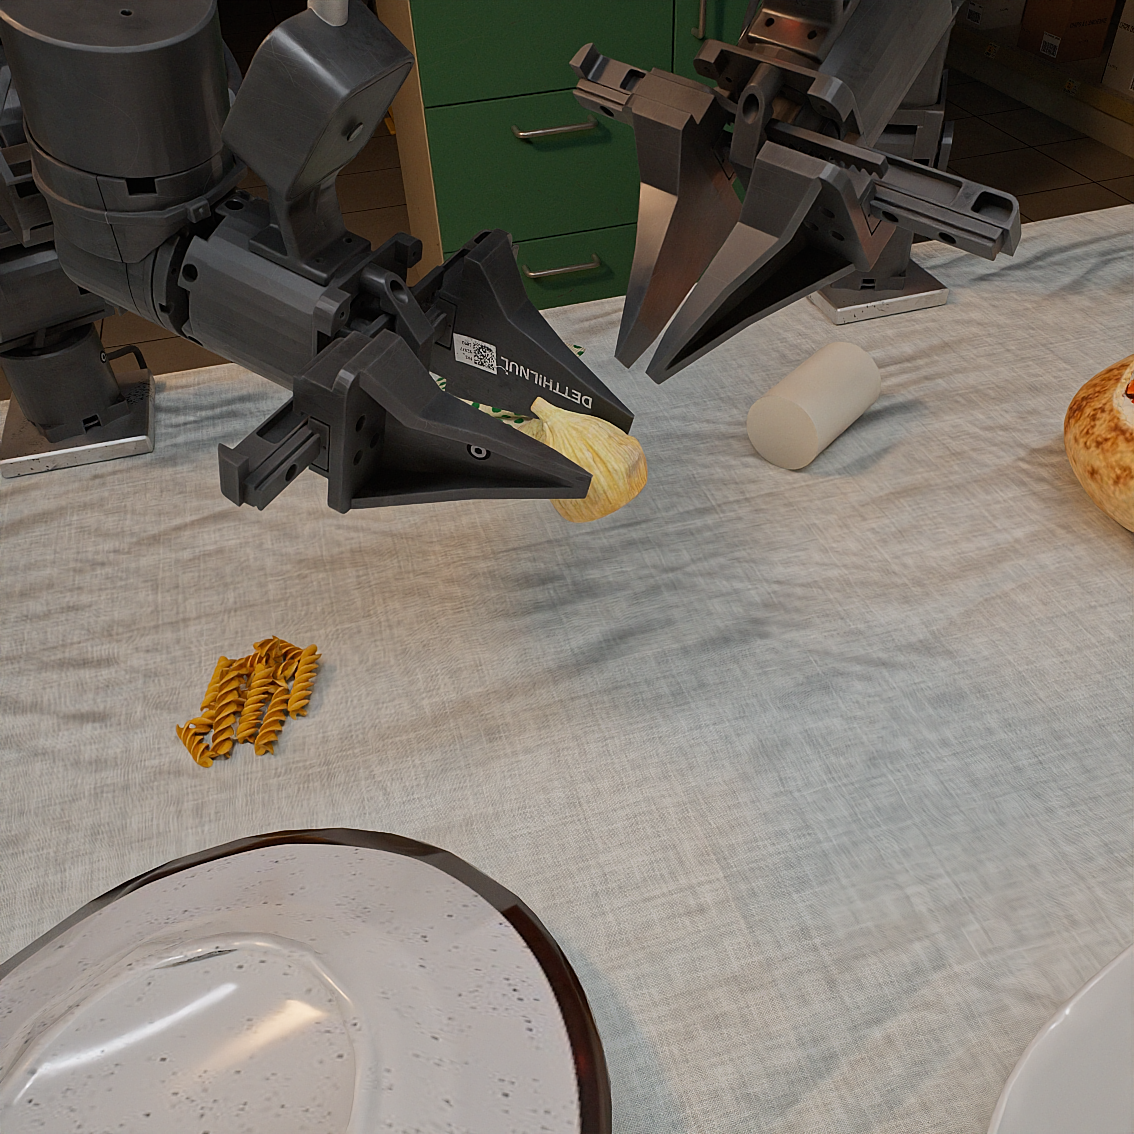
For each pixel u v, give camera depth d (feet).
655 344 2.518
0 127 1.204
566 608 1.832
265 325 1.129
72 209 1.100
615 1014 1.284
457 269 1.320
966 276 2.709
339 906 1.298
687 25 5.913
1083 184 9.645
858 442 2.174
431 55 5.643
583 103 1.291
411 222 7.793
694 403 2.313
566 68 5.877
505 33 5.675
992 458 2.112
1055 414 2.219
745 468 2.122
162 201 1.099
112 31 0.977
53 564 1.982
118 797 1.565
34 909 1.430
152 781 1.584
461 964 1.217
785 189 1.046
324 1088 1.066
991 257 1.035
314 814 1.525
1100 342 2.431
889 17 1.065
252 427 2.314
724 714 1.635
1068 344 2.431
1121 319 2.506
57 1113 1.088
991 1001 1.279
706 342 1.172
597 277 6.750
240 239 1.132
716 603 1.826
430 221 6.613
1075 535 1.923
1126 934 1.338
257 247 1.117
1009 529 1.943
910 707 1.631
